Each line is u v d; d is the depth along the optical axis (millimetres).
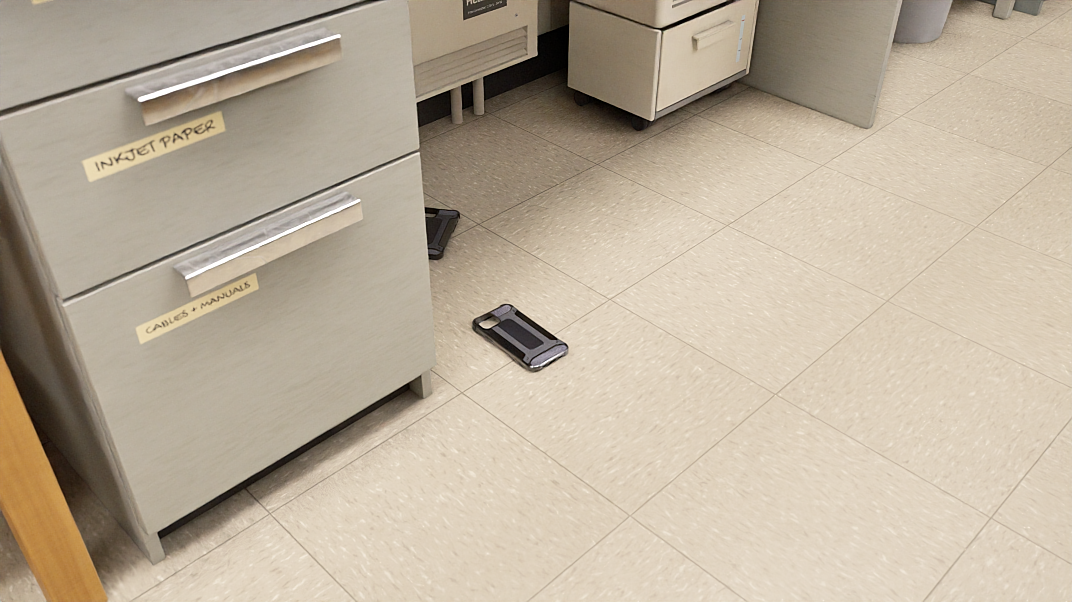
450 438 1249
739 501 1165
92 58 773
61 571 984
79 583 1008
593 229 1652
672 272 1550
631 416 1283
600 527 1133
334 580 1071
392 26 974
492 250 1599
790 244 1617
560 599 1052
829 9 1901
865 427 1268
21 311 999
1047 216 1691
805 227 1659
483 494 1173
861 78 1915
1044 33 2376
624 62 1871
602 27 1874
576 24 1921
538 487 1182
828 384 1335
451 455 1225
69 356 917
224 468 1074
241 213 941
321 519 1141
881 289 1515
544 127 1959
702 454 1228
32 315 964
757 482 1190
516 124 1970
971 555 1102
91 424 986
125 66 795
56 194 801
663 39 1798
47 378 1059
